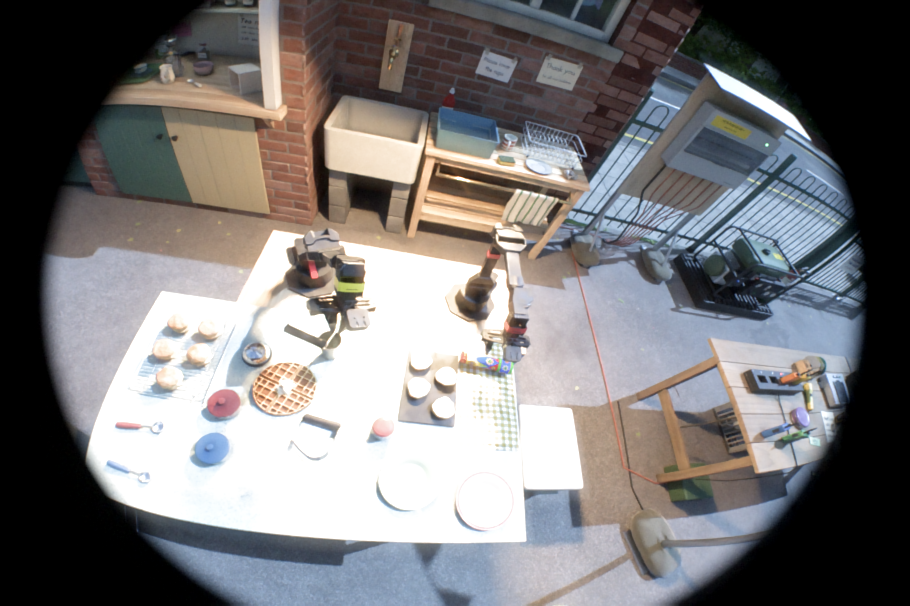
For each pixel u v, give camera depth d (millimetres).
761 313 2972
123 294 1749
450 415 1039
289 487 845
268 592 1166
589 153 2507
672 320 2722
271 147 1854
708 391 2364
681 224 2771
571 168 2207
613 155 4395
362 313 736
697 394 2322
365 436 973
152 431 827
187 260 1985
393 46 1728
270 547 1279
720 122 1845
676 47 1818
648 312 2705
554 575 1457
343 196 2257
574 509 1671
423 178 2104
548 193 2841
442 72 2046
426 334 1225
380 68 2023
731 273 2712
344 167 2001
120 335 1617
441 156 1950
